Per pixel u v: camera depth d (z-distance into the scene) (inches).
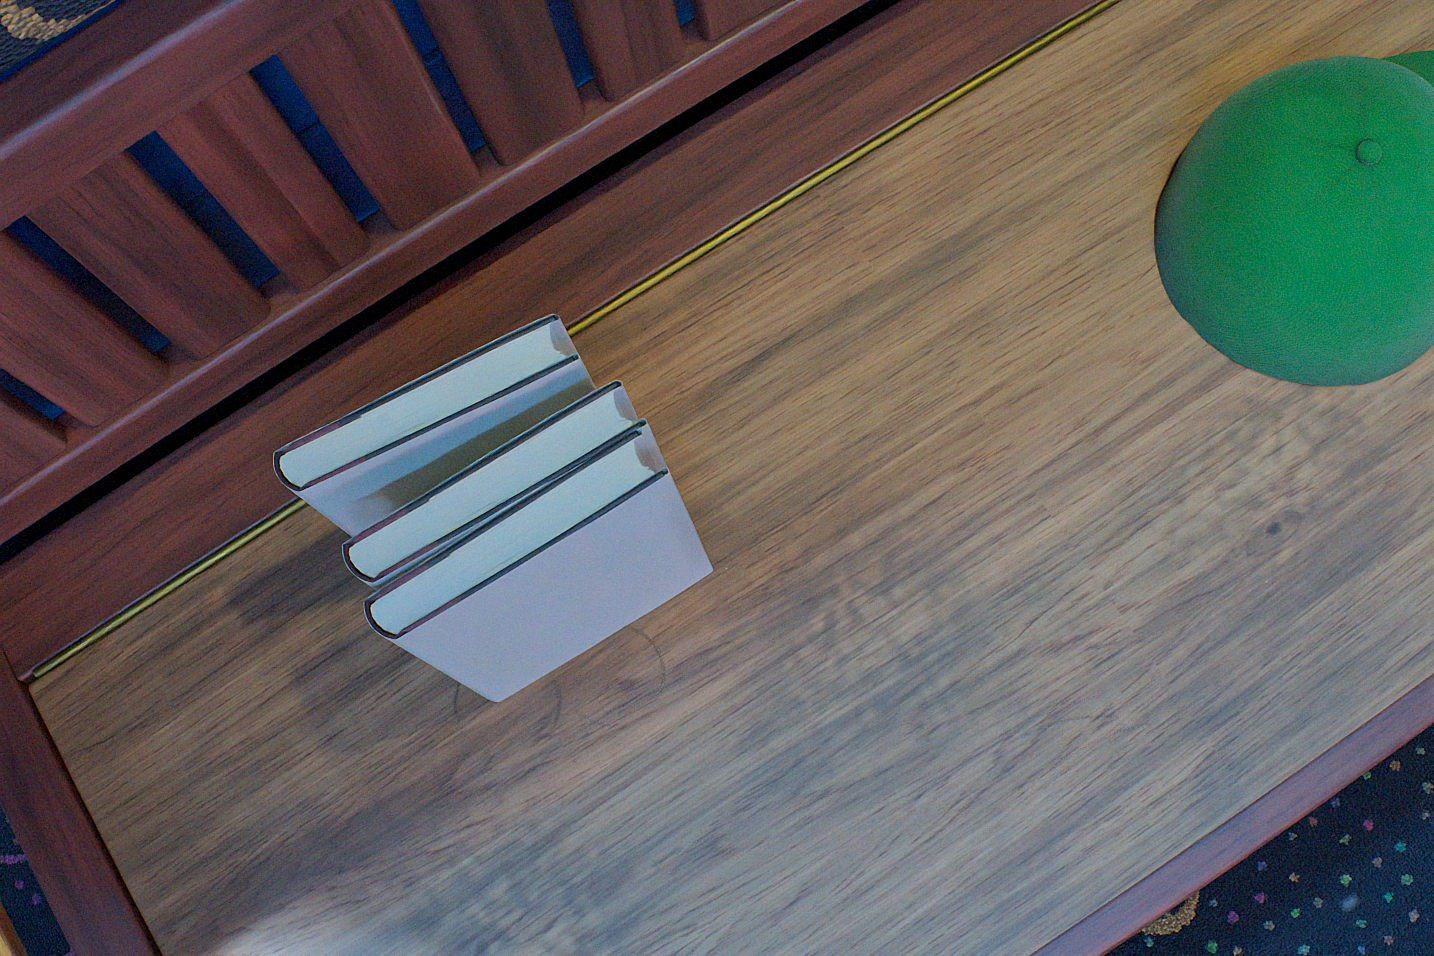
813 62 41.10
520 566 29.81
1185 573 37.14
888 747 36.76
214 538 39.32
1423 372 37.81
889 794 36.50
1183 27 40.58
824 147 40.48
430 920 36.66
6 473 34.47
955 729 36.73
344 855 37.20
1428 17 40.10
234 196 30.99
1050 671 36.86
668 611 37.98
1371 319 35.57
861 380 38.97
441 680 38.04
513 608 31.85
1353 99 35.07
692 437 38.98
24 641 39.10
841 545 38.01
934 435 38.48
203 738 38.18
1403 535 36.89
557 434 30.44
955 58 40.80
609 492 30.07
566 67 33.80
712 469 38.74
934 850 36.10
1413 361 37.76
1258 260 35.90
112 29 25.94
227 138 29.33
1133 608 37.05
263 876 37.24
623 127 36.82
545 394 31.39
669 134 44.47
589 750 37.33
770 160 40.52
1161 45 40.50
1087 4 40.88
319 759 37.82
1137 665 36.72
